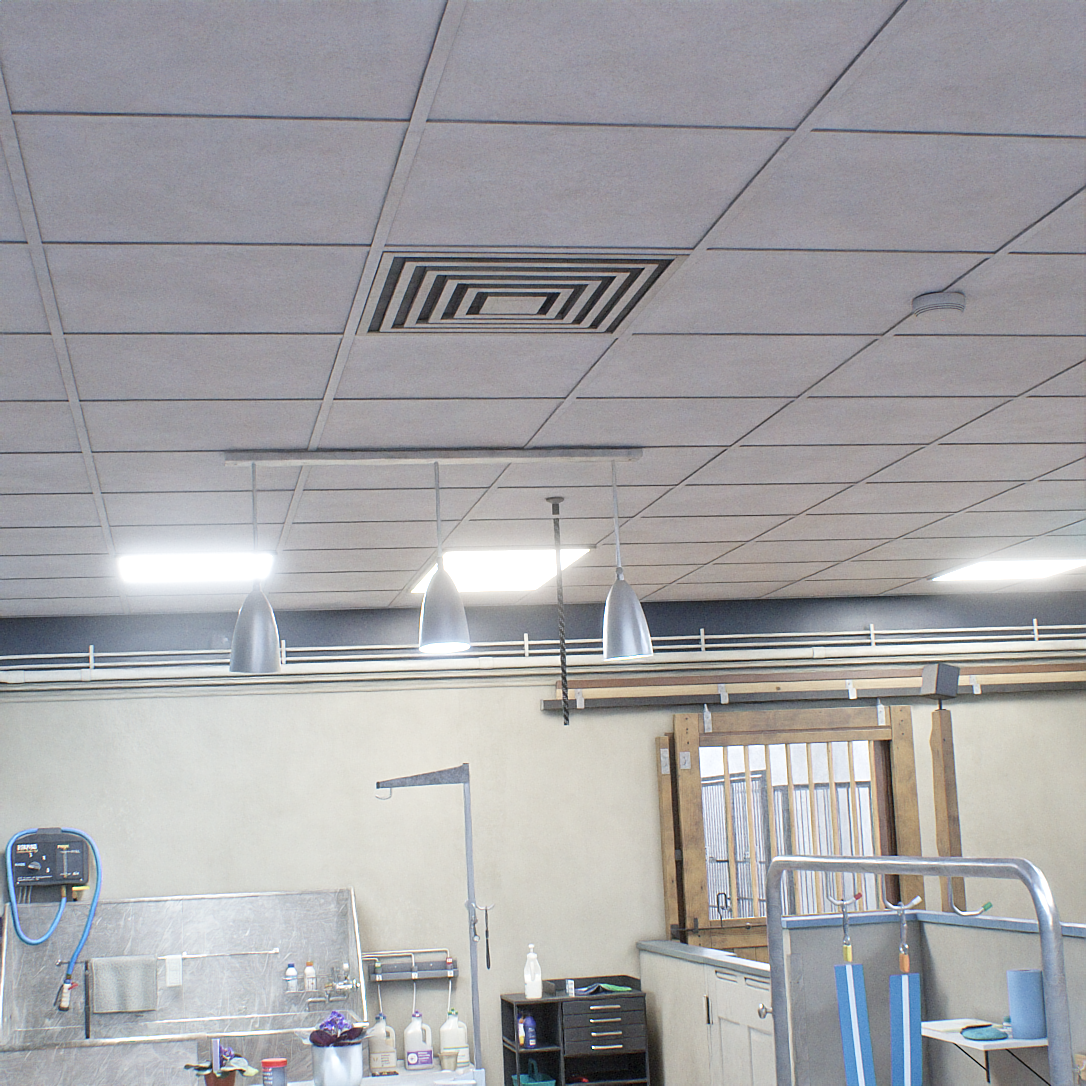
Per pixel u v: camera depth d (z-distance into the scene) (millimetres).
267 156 2959
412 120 2824
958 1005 6393
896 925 6710
